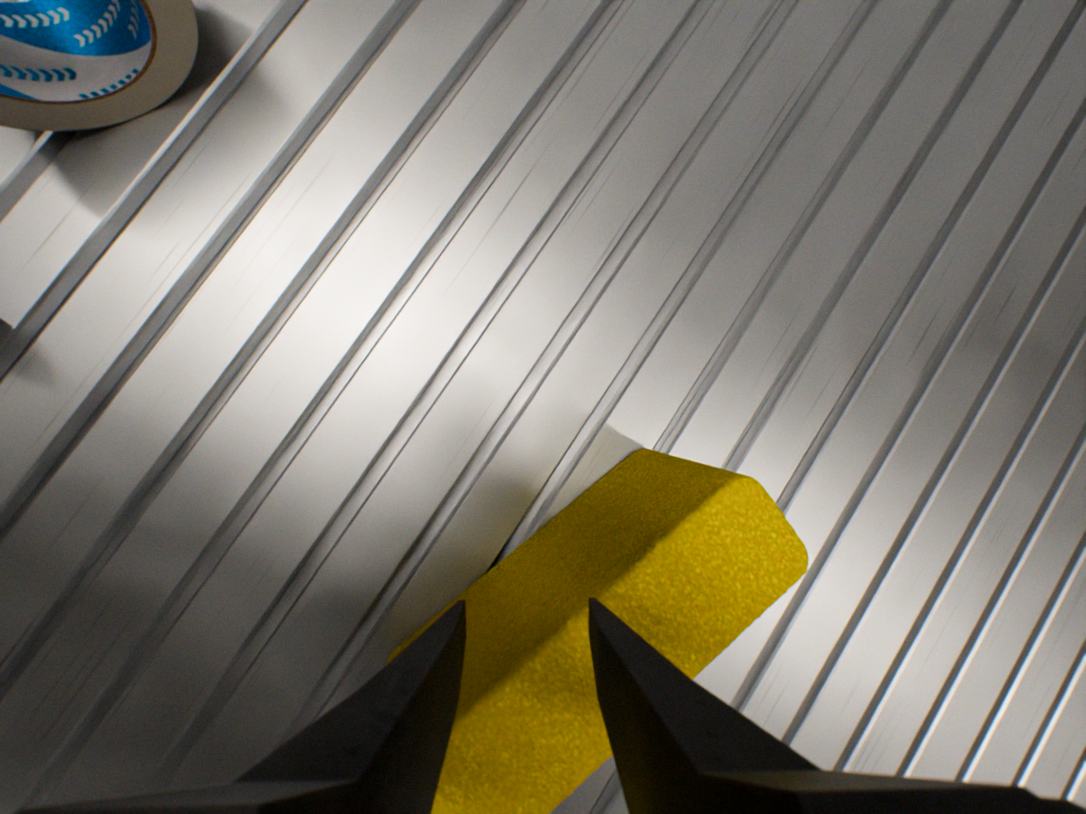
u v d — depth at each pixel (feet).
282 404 0.796
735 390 0.934
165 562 0.766
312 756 0.202
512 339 0.860
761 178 0.949
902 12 0.997
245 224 0.822
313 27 0.803
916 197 1.003
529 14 0.865
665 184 0.951
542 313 0.869
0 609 0.729
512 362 0.860
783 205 0.951
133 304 0.758
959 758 1.022
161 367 0.765
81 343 0.746
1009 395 1.043
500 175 0.856
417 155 0.832
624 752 0.279
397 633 0.827
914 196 1.002
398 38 0.826
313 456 0.804
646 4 0.902
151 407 0.763
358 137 0.815
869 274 0.984
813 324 1.007
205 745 0.776
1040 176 1.091
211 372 0.777
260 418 0.790
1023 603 1.050
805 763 0.194
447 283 0.841
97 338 0.750
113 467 0.754
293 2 0.815
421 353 0.833
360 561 0.817
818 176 0.964
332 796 0.169
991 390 1.040
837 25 0.971
